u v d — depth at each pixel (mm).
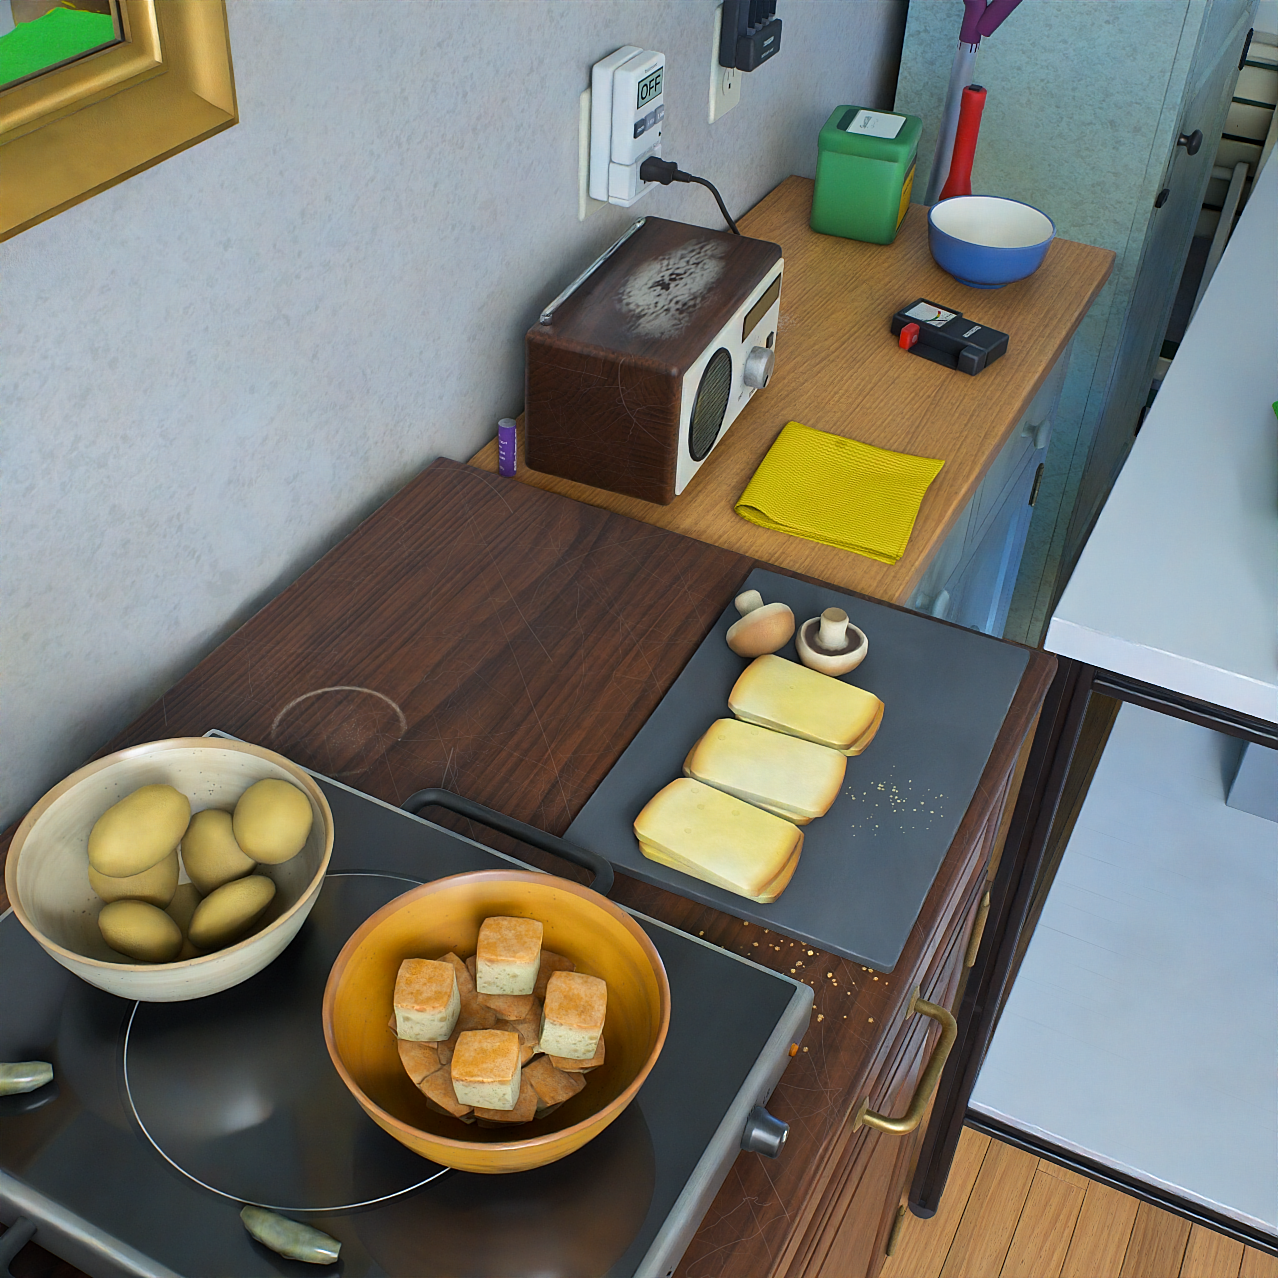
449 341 1249
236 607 1099
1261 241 1753
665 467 1246
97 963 690
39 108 766
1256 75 2509
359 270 1103
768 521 1268
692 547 1140
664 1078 733
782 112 1757
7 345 830
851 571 1228
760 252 1351
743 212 1746
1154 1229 1730
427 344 1220
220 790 811
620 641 1053
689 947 794
